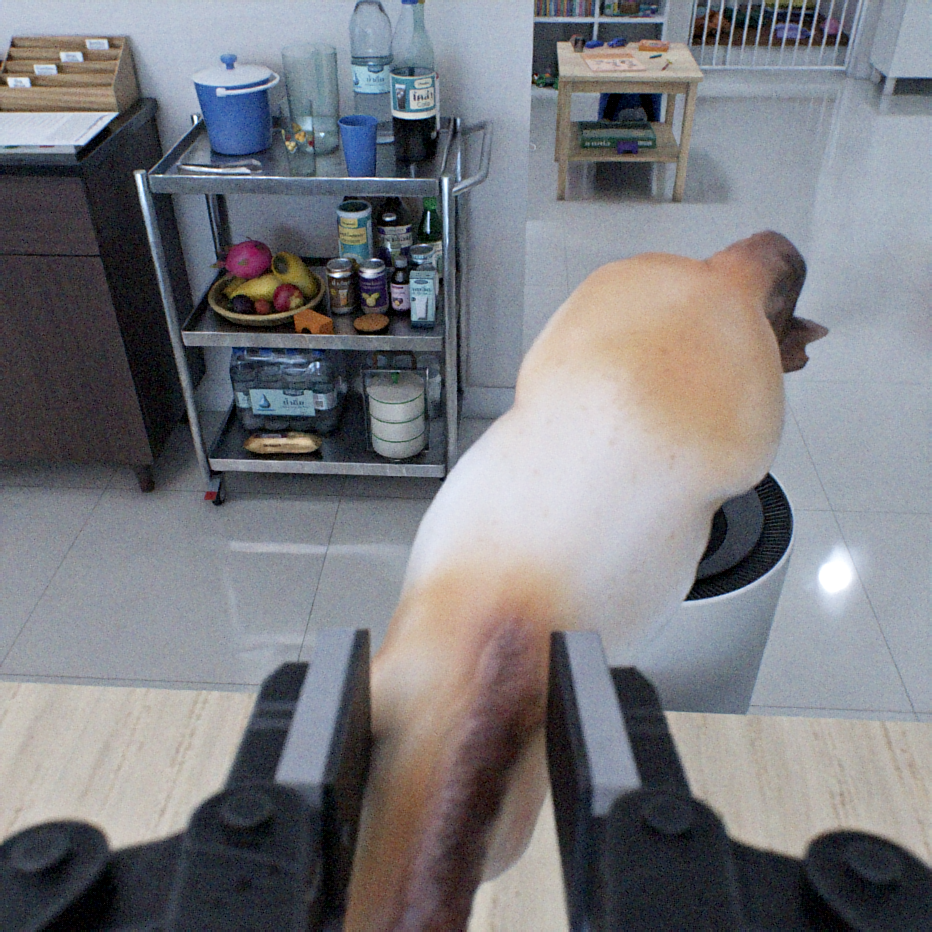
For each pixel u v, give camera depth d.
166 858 0.095
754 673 0.765
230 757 0.621
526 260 3.391
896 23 4.889
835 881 0.086
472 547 0.157
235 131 1.917
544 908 0.537
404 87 1.821
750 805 0.589
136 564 2.099
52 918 0.081
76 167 1.746
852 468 2.365
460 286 2.192
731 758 0.617
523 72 2.022
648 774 0.109
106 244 1.889
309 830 0.099
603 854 0.096
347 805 0.112
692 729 0.636
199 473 2.371
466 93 2.056
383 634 1.922
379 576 2.061
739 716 0.645
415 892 0.112
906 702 1.770
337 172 1.863
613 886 0.085
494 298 2.352
